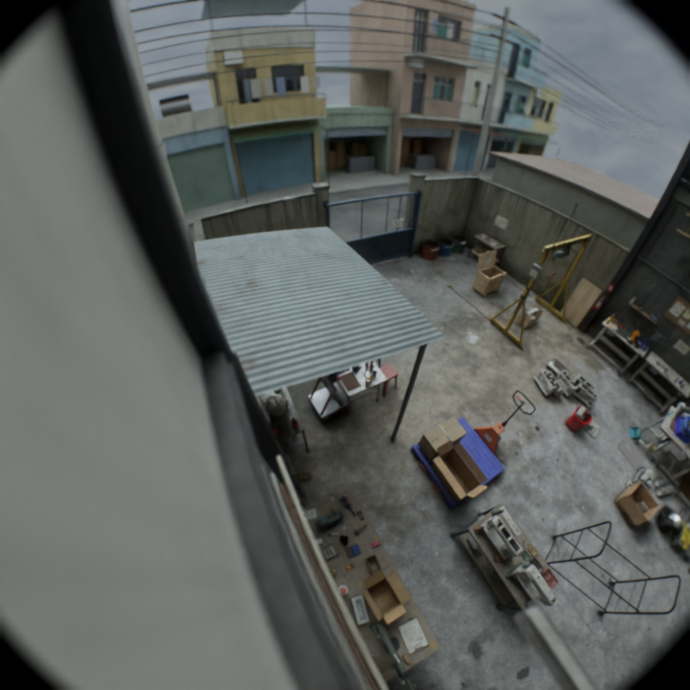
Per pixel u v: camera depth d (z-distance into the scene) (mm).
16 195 247
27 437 203
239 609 498
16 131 240
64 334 323
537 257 6758
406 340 2570
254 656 425
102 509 276
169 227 854
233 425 1049
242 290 2833
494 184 7067
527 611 865
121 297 572
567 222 5610
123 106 551
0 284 211
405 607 2257
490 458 3951
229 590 508
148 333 693
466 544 3093
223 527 679
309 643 570
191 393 929
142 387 549
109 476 321
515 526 2778
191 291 1057
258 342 2304
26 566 139
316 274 3234
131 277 671
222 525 679
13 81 217
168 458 545
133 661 182
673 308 3957
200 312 1142
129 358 529
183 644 272
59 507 209
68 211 390
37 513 178
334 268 3426
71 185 409
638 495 3199
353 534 2798
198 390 1043
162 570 332
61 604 151
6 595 108
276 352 2248
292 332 2468
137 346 592
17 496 164
